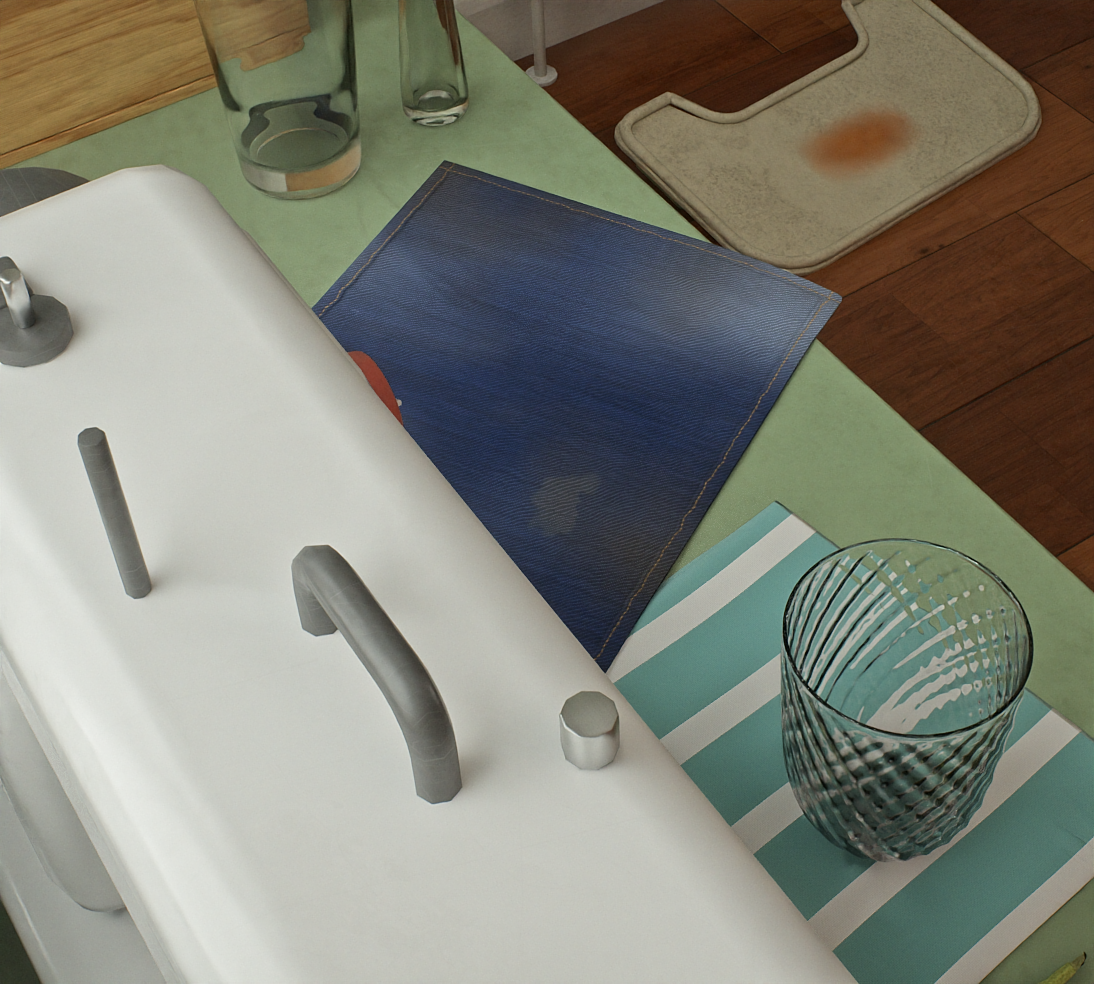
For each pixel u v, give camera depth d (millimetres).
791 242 1993
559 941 346
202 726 383
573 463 798
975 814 672
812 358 841
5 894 583
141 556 400
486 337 855
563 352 846
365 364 554
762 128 2090
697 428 810
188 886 362
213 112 986
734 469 796
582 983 340
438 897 354
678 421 814
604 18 2305
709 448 802
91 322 470
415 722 354
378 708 384
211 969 354
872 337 1905
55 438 442
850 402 821
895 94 2141
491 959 344
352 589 369
